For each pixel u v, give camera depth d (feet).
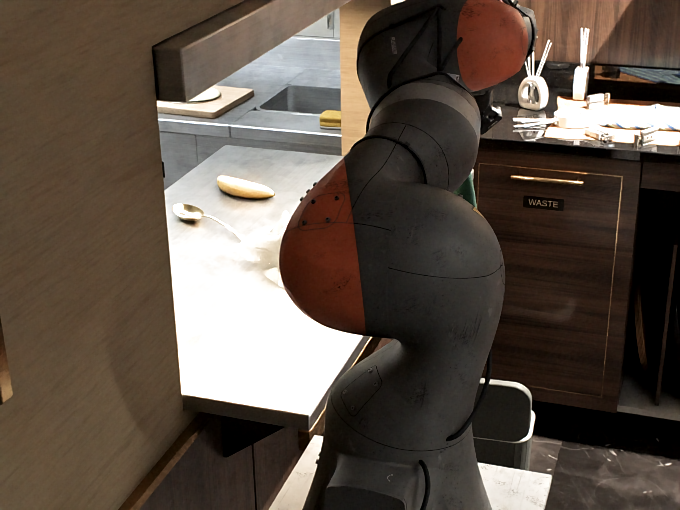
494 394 9.022
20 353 4.000
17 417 4.030
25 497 4.144
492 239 3.832
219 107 10.496
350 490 3.877
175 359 5.247
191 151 10.499
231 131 10.215
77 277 4.313
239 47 5.205
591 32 10.876
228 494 5.975
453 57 4.713
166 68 4.699
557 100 10.744
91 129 4.283
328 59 11.920
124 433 4.842
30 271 3.999
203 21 5.128
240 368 5.595
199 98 10.690
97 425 4.604
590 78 11.017
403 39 4.694
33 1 3.821
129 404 4.854
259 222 7.362
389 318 3.769
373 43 4.741
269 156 8.588
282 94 11.272
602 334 10.207
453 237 3.703
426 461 3.996
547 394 10.643
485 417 9.164
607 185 9.633
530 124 9.974
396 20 4.778
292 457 6.934
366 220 3.738
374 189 3.837
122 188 4.569
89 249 4.375
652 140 9.536
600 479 10.053
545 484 4.693
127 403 4.835
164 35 4.760
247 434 5.727
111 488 4.787
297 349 5.766
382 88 4.495
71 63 4.094
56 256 4.152
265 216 7.458
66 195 4.168
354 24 8.141
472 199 6.992
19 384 4.017
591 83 11.034
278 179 8.113
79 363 4.405
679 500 9.751
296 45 11.976
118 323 4.672
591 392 10.481
